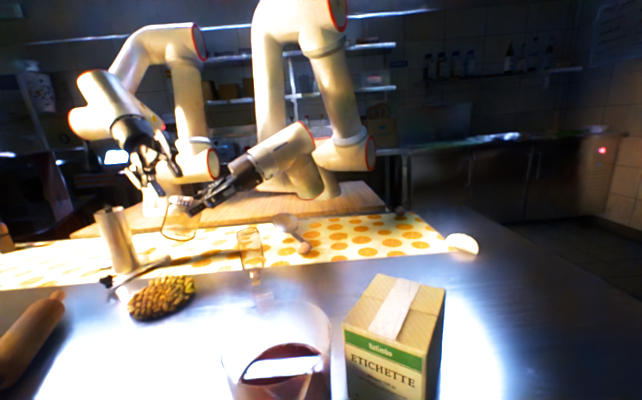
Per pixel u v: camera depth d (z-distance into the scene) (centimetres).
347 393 26.4
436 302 25.5
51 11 246.4
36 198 263.2
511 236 57.4
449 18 256.2
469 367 28.7
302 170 63.6
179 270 54.6
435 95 275.4
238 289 46.4
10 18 243.2
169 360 32.8
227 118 276.3
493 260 48.8
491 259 49.2
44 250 71.4
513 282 42.1
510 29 260.2
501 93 276.6
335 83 70.1
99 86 57.9
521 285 41.2
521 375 27.4
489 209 236.7
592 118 250.4
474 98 277.2
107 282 48.6
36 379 31.7
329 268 50.7
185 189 296.0
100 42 254.1
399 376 22.2
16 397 29.6
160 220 87.1
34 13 246.5
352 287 44.3
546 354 29.4
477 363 29.1
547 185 231.9
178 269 55.0
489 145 220.5
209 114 274.7
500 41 262.9
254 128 277.1
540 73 249.9
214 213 89.8
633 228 224.3
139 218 91.3
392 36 259.2
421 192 230.7
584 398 24.7
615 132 227.4
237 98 247.0
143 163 57.8
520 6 255.0
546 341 31.1
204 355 33.1
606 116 238.0
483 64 268.4
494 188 231.4
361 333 23.1
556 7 256.0
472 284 42.5
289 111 276.0
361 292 42.8
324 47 63.0
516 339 31.7
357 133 81.7
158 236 74.6
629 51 215.9
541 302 37.3
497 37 261.9
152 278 52.5
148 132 58.0
